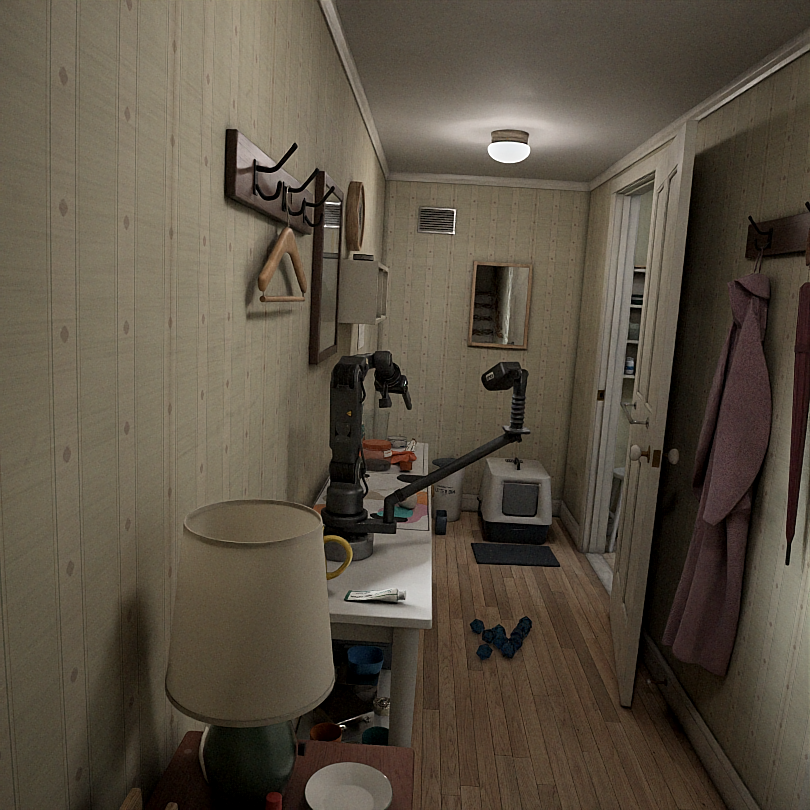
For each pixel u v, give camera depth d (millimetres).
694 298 2562
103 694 734
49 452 601
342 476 1642
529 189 4408
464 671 2693
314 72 1738
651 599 2825
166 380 871
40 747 607
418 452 2912
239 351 1207
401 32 2031
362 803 846
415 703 2461
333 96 2071
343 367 1585
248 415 1298
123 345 739
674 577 2590
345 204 2514
